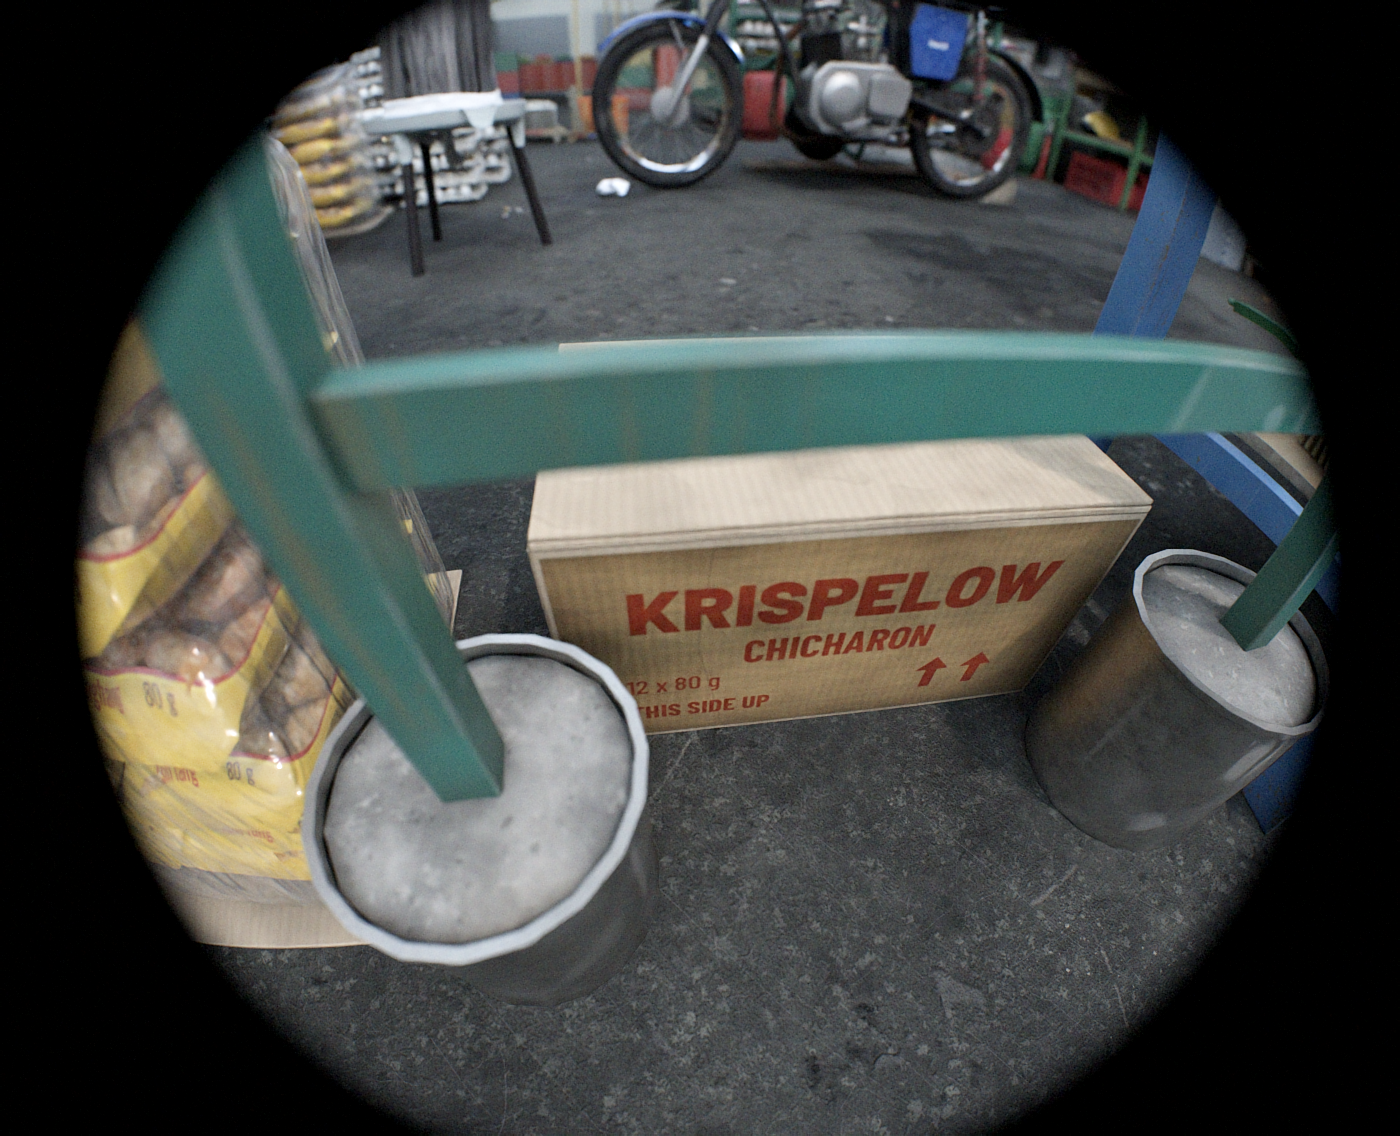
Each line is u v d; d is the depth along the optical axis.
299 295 0.097
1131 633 0.300
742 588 0.304
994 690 0.429
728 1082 0.258
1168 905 0.314
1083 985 0.285
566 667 0.269
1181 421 0.147
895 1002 0.286
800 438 0.129
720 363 0.112
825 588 0.314
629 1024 0.277
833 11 1.575
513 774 0.220
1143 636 0.289
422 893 0.190
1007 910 0.321
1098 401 0.137
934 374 0.123
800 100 1.841
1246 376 0.139
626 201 1.809
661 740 0.403
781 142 3.577
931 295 1.160
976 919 0.318
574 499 0.283
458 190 1.812
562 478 0.296
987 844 0.351
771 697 0.389
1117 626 0.317
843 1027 0.278
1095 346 0.130
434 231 1.413
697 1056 0.267
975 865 0.342
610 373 0.110
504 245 1.377
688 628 0.323
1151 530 0.598
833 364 0.117
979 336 0.128
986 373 0.125
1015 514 0.292
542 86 10.415
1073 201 2.587
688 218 1.619
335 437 0.107
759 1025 0.279
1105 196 2.735
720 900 0.327
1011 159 2.063
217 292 0.078
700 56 1.639
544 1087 0.252
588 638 0.317
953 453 0.326
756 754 0.397
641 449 0.123
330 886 0.183
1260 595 0.260
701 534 0.272
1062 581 0.340
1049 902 0.323
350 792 0.217
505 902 0.191
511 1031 0.271
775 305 1.064
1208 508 0.637
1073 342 0.130
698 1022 0.279
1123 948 0.298
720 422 0.122
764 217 1.661
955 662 0.390
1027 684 0.445
